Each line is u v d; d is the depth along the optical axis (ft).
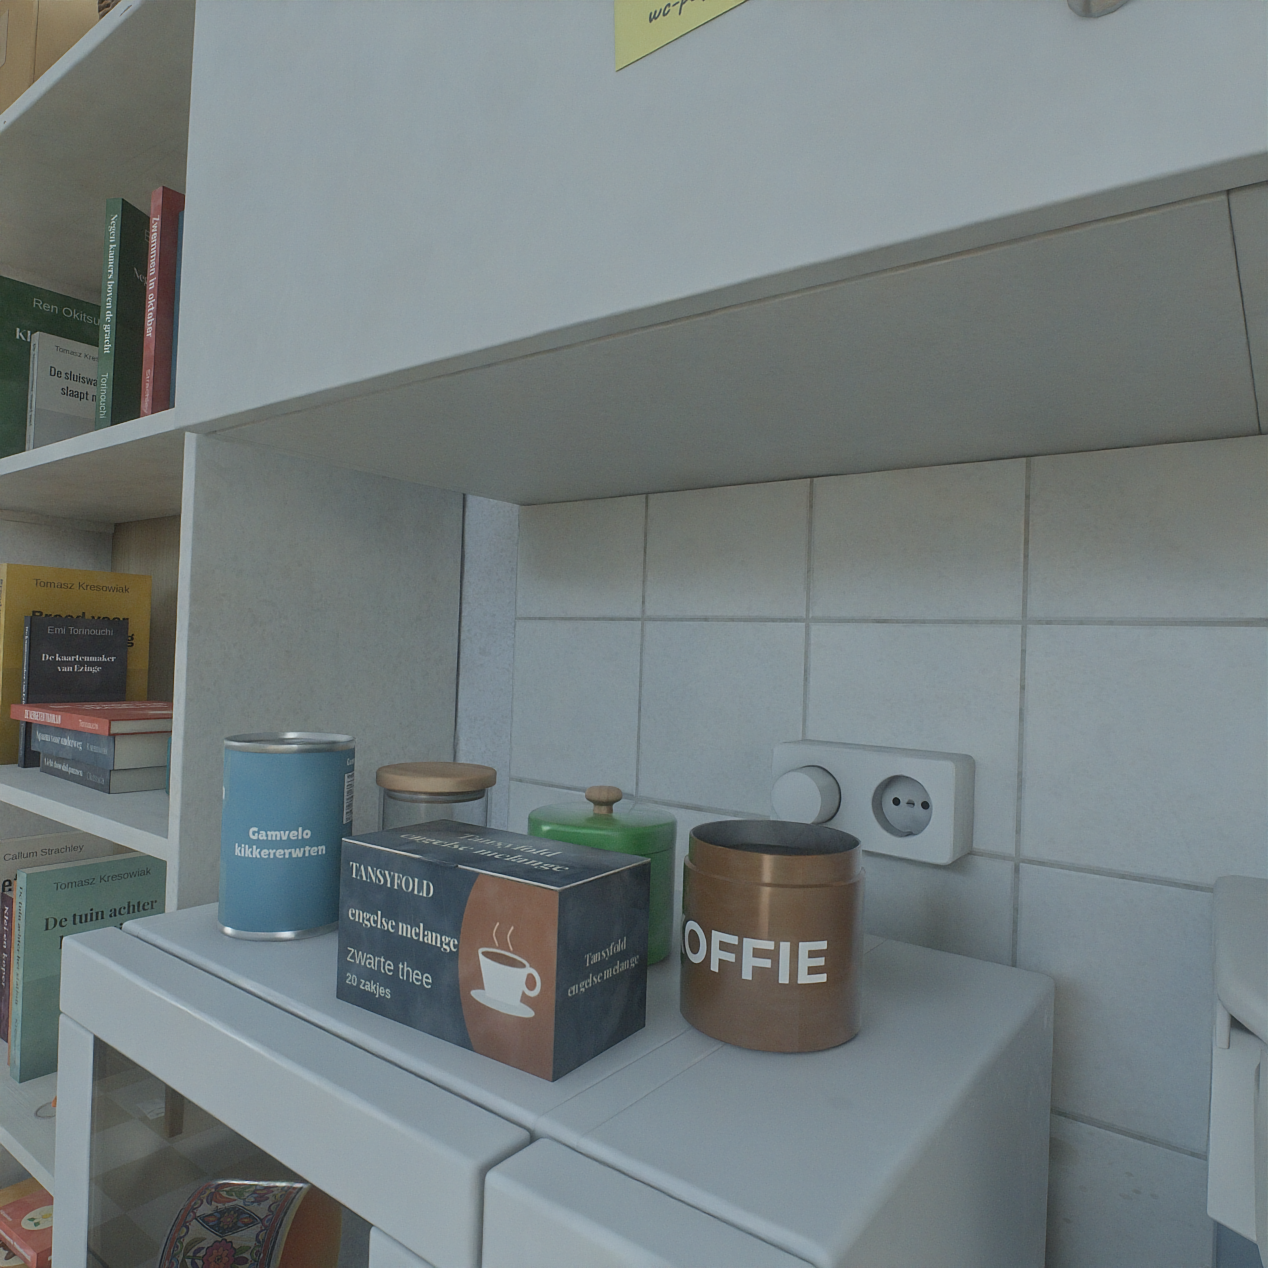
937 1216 1.061
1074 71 0.824
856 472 2.063
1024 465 1.838
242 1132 1.226
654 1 1.125
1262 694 1.579
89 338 3.706
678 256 1.092
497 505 2.814
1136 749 1.697
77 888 3.351
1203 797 1.628
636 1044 1.244
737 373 1.367
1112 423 1.568
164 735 2.993
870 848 1.861
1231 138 0.747
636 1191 0.913
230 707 2.269
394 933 1.298
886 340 1.202
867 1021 1.350
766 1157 0.973
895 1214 0.945
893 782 1.895
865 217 0.945
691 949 1.309
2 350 3.455
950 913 1.898
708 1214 0.890
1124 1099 1.687
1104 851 1.724
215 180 1.799
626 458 2.000
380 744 2.645
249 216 1.713
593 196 1.179
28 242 3.794
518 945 1.164
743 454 1.919
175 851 2.175
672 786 2.343
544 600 2.642
